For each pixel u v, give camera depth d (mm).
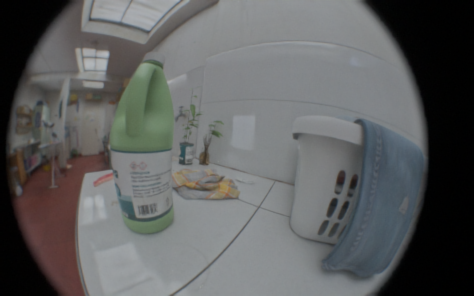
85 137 2855
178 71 983
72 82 1374
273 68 440
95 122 3132
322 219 133
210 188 341
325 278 57
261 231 195
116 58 1417
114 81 2167
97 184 235
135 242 127
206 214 242
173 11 747
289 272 95
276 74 438
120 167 124
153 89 148
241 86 552
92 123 3023
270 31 396
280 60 410
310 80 350
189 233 179
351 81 222
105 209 168
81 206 135
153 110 152
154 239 147
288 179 458
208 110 692
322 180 132
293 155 441
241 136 581
